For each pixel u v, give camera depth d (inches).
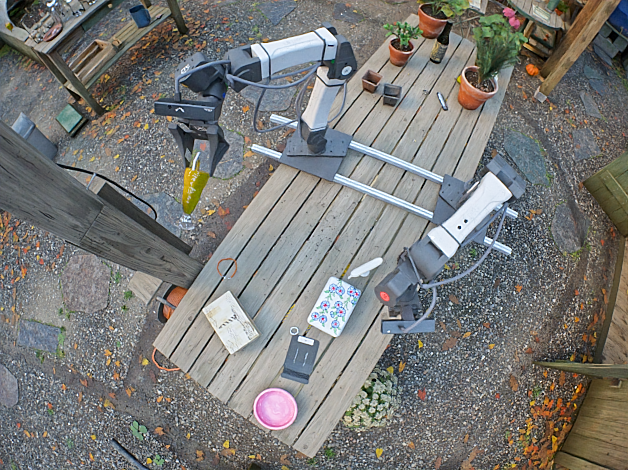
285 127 80.25
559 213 72.92
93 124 82.53
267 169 76.14
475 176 76.10
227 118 81.34
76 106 85.67
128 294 66.56
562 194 74.92
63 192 14.24
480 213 21.60
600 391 52.59
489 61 33.28
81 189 15.51
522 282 67.65
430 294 67.11
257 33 92.91
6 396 55.70
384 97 42.14
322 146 38.53
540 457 53.36
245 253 37.37
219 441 57.25
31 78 94.28
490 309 65.82
